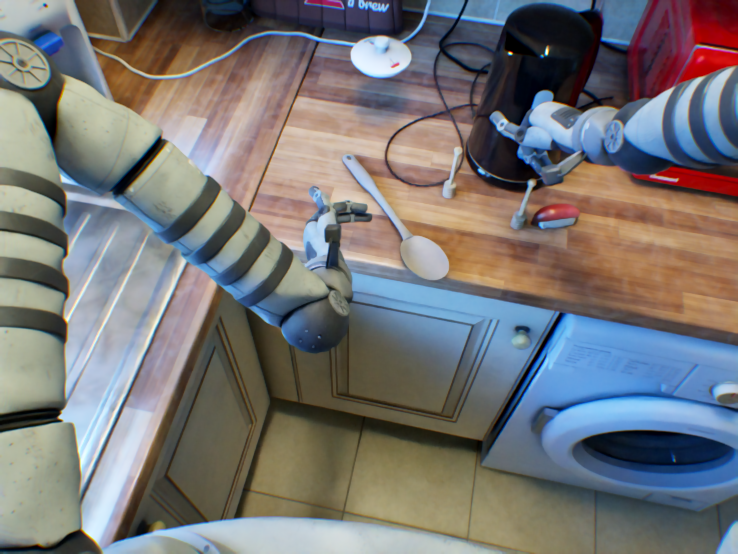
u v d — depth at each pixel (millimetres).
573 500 1667
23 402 411
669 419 1111
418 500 1654
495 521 1631
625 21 1264
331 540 608
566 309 964
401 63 1027
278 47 1255
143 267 953
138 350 870
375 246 988
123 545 518
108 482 773
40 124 486
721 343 981
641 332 990
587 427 1204
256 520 619
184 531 575
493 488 1678
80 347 877
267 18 1308
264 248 628
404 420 1582
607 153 657
